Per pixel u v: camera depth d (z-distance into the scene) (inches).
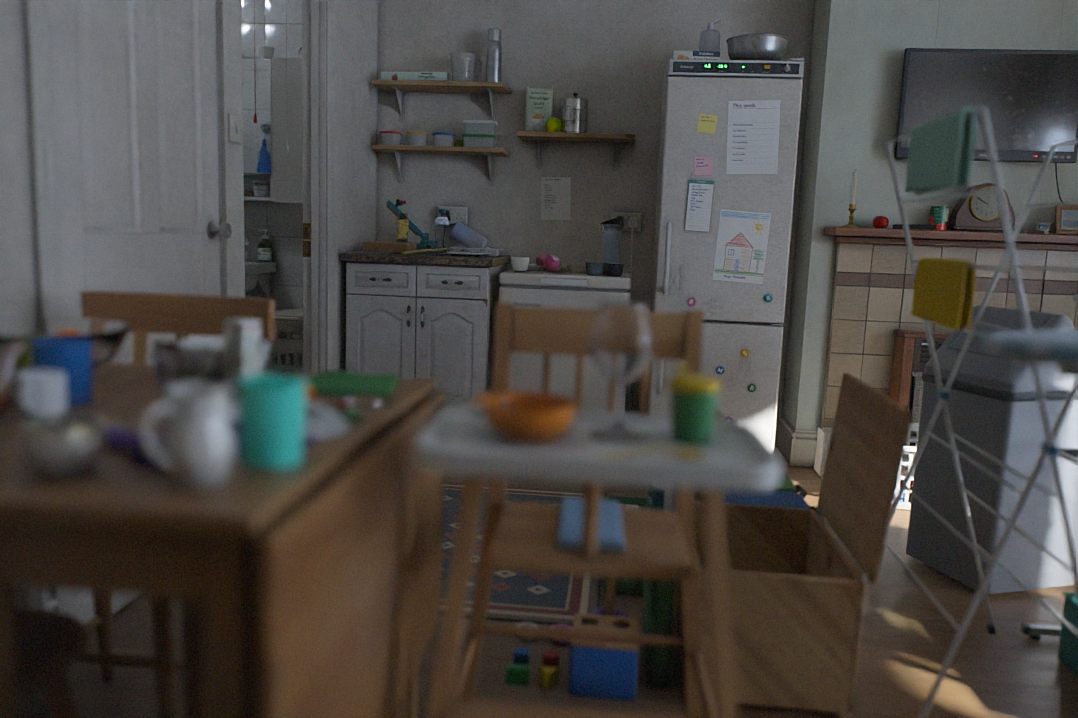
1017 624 93.75
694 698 67.92
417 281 150.19
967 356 104.17
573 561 50.94
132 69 86.50
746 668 73.61
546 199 168.55
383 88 164.95
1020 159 142.29
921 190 74.31
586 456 40.16
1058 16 141.94
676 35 161.72
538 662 81.62
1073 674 83.08
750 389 145.04
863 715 74.49
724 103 139.29
